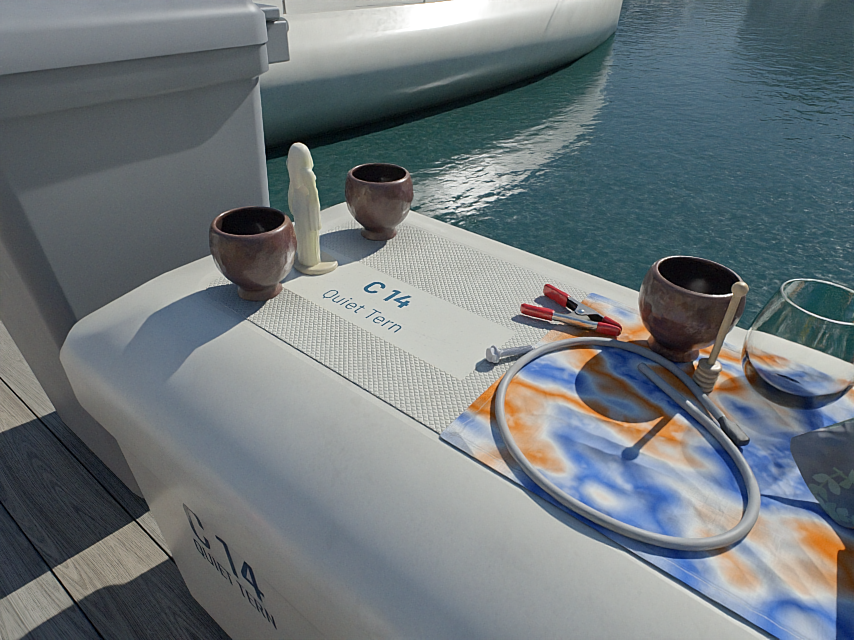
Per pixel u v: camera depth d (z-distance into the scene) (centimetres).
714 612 34.3
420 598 38.6
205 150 87.3
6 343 153.0
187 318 59.2
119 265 83.9
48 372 102.4
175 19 74.7
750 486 41.3
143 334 59.1
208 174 89.5
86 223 77.6
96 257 80.7
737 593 35.1
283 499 45.4
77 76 68.3
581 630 34.4
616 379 52.2
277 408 49.1
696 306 49.0
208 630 92.0
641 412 48.6
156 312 60.3
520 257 73.1
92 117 72.7
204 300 61.4
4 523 107.1
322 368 52.4
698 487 42.0
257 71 87.2
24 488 113.9
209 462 49.6
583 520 39.2
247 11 82.5
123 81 72.6
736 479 42.8
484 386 50.8
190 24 76.2
